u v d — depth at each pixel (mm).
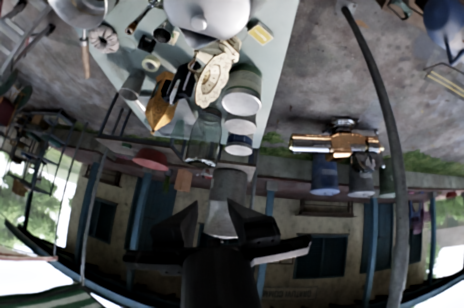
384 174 2660
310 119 2054
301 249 151
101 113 2499
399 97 1399
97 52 472
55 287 1031
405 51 952
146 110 538
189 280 108
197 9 213
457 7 274
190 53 486
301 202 4657
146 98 711
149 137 3164
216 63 364
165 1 203
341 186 3059
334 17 920
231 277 107
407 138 2012
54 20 910
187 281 108
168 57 503
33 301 660
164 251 145
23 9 645
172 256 145
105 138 1687
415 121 1645
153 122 530
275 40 417
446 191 3020
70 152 3723
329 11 891
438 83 1056
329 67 1319
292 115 2038
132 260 141
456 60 321
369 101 1569
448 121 1437
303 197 4445
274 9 338
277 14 348
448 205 6297
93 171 3156
